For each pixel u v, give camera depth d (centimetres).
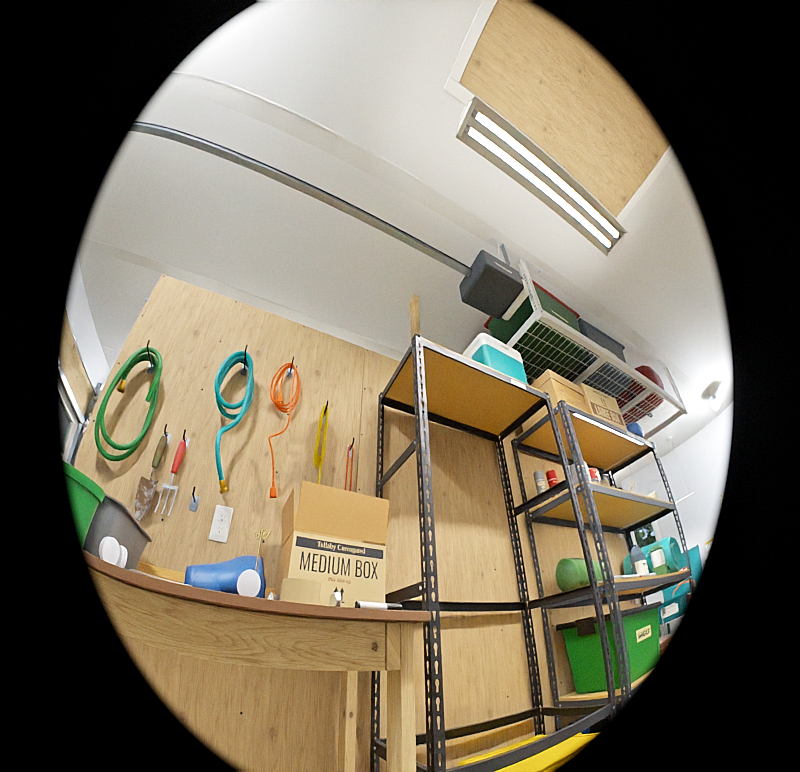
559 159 170.6
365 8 123.3
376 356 191.5
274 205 192.3
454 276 232.1
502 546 168.4
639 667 117.2
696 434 411.2
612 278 229.3
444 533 156.0
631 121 148.7
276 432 140.7
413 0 120.9
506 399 173.5
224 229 201.7
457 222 202.3
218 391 127.0
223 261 219.2
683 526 402.4
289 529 98.7
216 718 84.1
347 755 86.5
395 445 167.3
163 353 131.7
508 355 187.9
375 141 167.9
